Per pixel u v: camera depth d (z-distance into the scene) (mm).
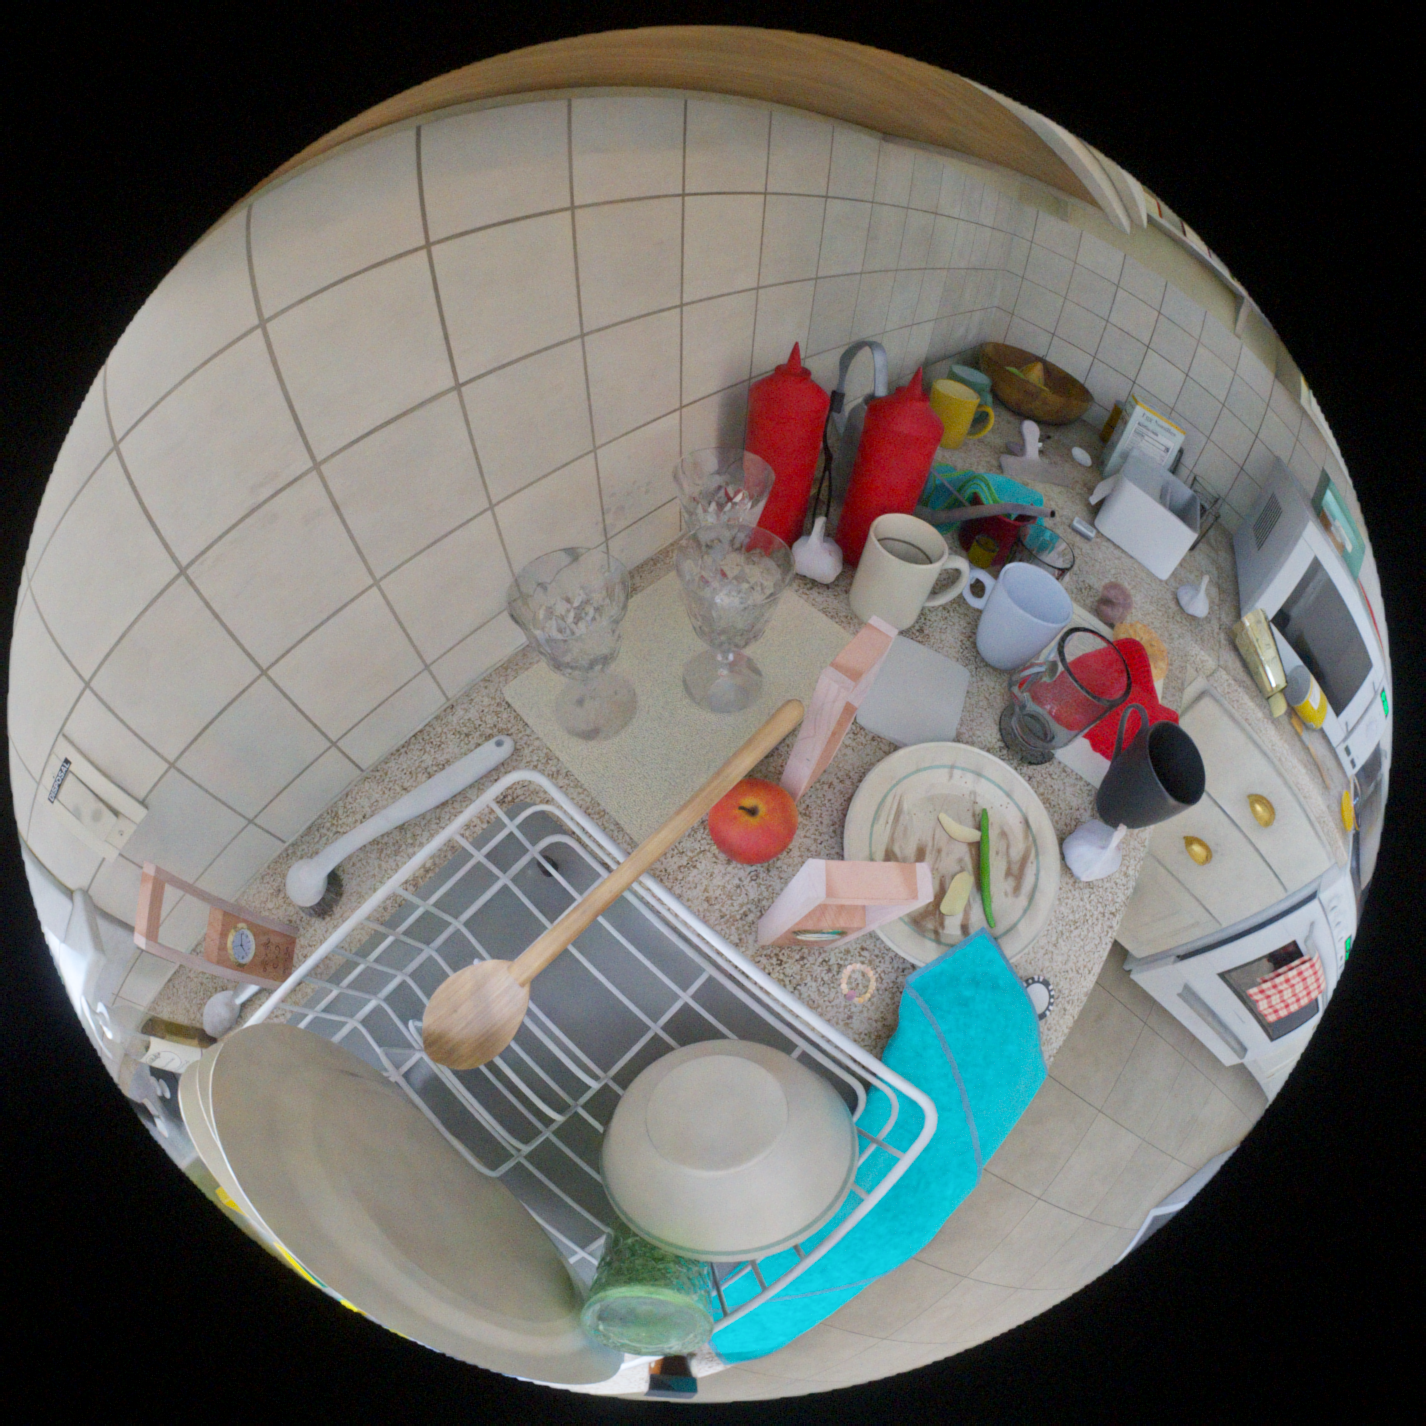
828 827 432
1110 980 1116
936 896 395
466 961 362
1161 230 351
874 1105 295
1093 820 398
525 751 463
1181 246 343
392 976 350
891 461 464
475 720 478
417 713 461
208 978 321
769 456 493
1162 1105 855
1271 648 485
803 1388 365
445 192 179
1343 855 362
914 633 544
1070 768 461
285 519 257
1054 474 738
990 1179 857
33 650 103
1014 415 870
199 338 130
